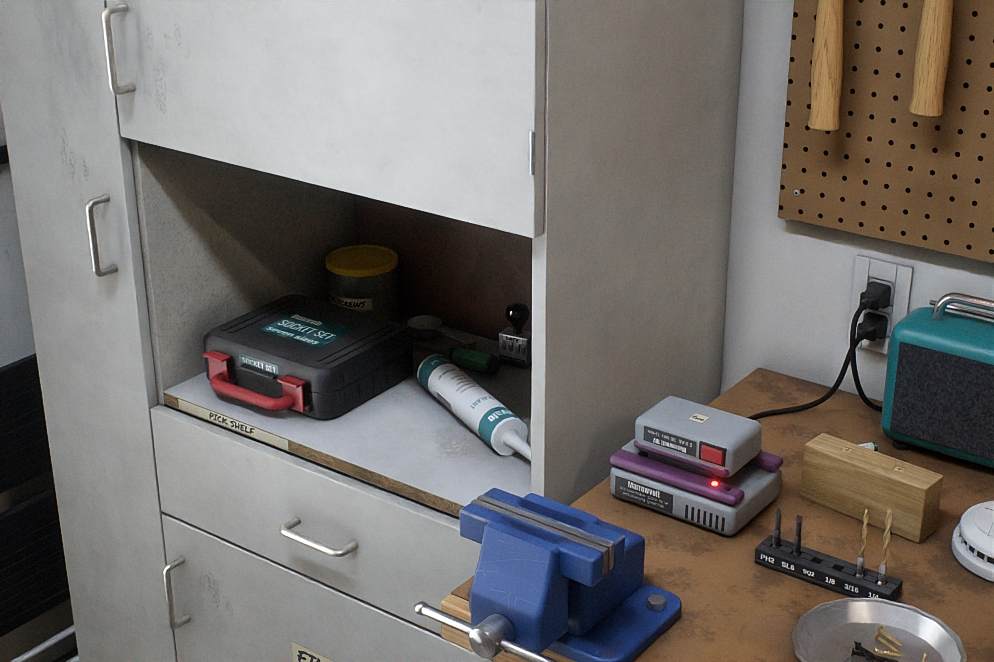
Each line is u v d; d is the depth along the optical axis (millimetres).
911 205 1678
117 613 2218
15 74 1936
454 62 1493
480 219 1539
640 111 1611
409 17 1509
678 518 1548
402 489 1776
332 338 1984
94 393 2066
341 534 1842
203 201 1978
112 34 1794
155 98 1785
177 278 1973
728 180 1820
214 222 2004
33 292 2075
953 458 1673
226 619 2052
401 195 1595
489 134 1496
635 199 1648
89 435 2107
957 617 1391
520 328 2050
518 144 1478
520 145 1477
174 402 1993
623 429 1753
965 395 1603
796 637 1330
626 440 1766
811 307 1824
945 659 1320
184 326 2004
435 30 1494
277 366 1927
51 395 2133
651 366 1772
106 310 1985
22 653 2747
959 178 1634
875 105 1665
